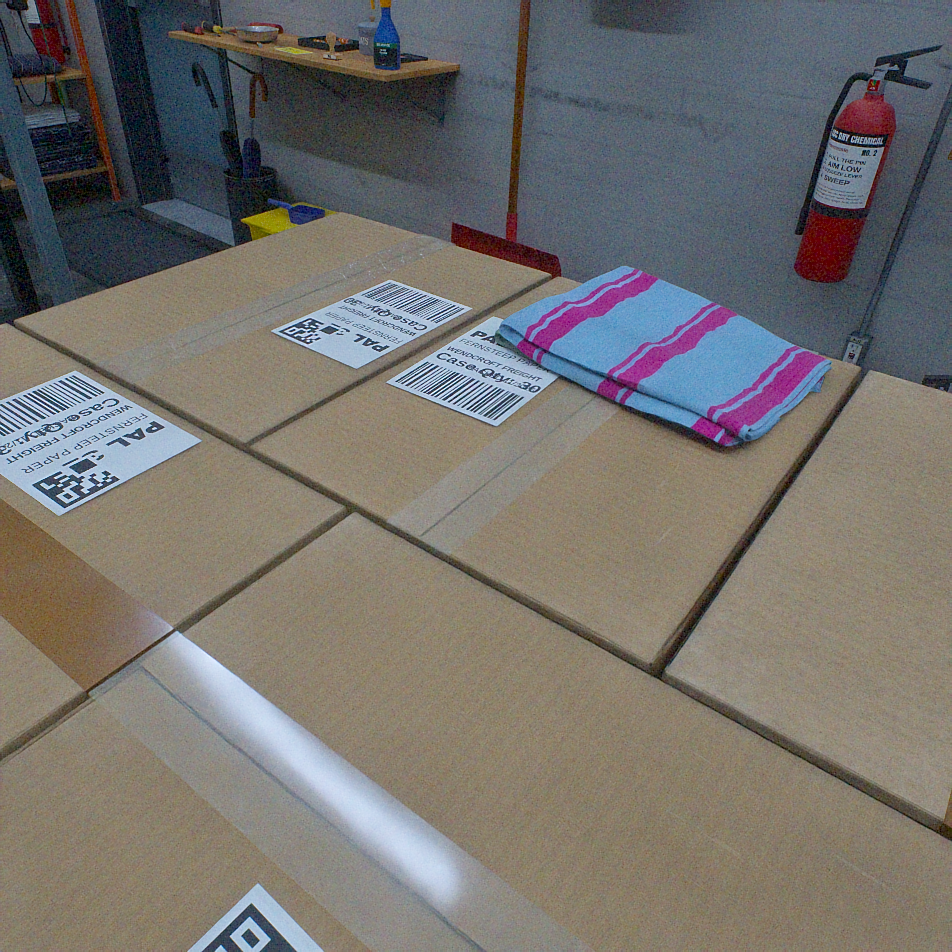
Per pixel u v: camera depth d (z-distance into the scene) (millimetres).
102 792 310
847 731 345
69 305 677
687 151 2093
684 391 552
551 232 2504
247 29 2708
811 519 467
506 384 587
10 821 300
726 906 282
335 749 330
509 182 2464
